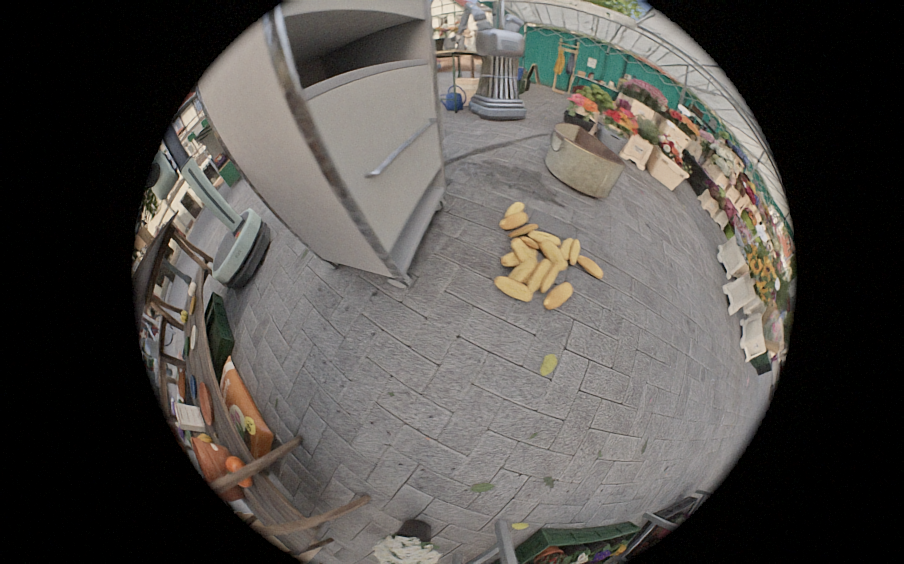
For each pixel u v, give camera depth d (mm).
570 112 966
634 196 891
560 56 2205
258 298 620
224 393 260
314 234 415
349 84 143
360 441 391
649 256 671
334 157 196
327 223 345
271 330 548
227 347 436
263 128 112
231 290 646
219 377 330
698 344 426
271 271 692
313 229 389
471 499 300
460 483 337
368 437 402
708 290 548
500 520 237
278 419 369
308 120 122
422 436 416
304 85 218
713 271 608
